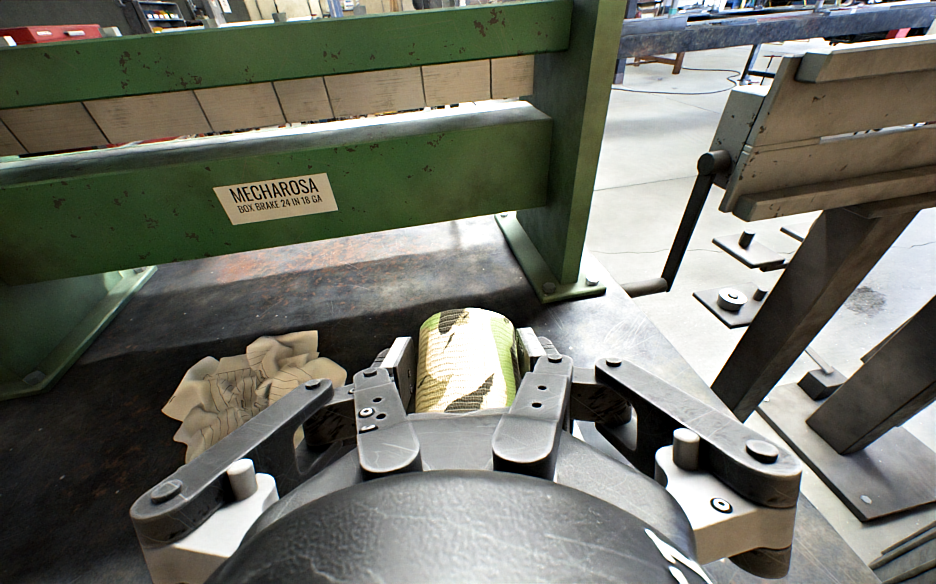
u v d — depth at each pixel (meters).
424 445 0.083
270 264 0.568
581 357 0.377
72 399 0.381
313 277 0.531
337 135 0.399
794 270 0.642
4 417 0.368
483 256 0.543
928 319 0.844
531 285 0.479
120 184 0.355
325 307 0.473
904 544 0.821
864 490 1.014
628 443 0.105
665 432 0.087
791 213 0.474
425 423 0.092
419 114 0.452
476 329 0.160
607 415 0.114
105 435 0.343
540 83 0.414
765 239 2.091
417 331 0.425
